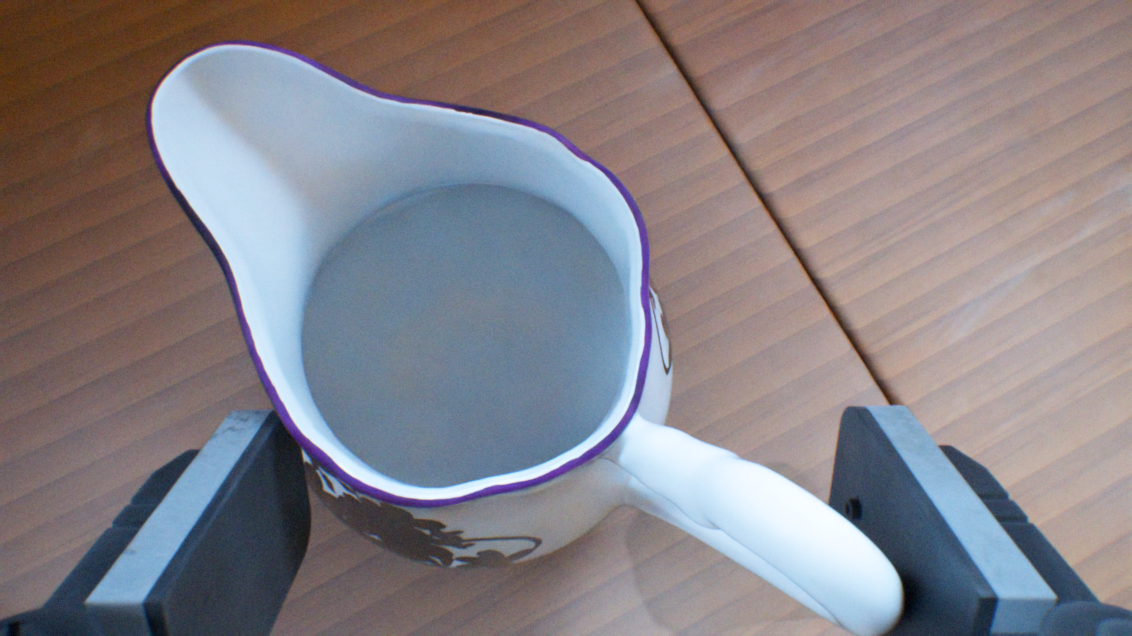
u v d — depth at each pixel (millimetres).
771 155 197
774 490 80
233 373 178
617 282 166
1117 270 196
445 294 177
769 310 189
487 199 163
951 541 78
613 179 104
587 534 175
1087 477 185
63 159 186
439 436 172
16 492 170
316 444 95
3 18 192
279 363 99
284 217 110
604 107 197
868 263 193
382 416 170
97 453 173
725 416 183
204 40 194
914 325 190
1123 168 202
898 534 88
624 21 202
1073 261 196
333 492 129
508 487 98
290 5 198
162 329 179
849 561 77
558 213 162
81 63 191
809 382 185
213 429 175
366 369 171
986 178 199
